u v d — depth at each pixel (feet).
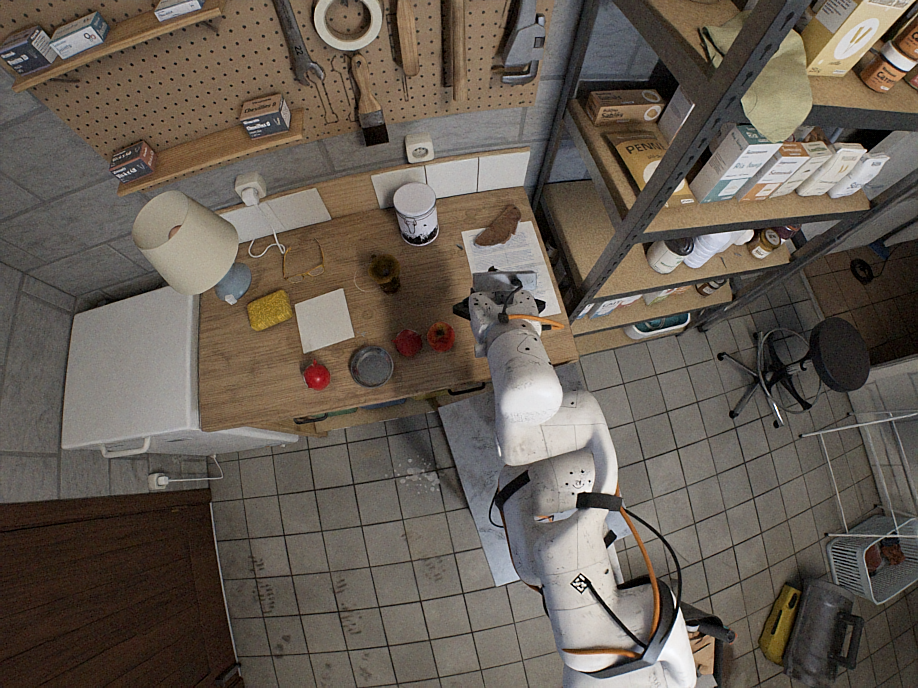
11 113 1.525
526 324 1.610
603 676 1.039
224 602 4.804
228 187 2.807
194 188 2.683
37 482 2.566
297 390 3.028
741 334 6.275
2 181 1.879
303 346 3.120
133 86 1.657
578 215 3.644
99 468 3.349
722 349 6.182
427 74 2.222
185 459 4.985
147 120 1.893
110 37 1.273
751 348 6.193
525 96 2.547
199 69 1.727
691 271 3.481
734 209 2.400
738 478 5.483
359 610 4.893
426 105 2.477
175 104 1.873
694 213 2.371
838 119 1.370
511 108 2.750
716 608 4.830
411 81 2.250
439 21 1.866
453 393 3.360
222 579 4.932
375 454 5.634
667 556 5.134
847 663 3.301
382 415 5.301
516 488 1.803
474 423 2.915
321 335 3.150
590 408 1.435
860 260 6.891
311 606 4.881
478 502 2.734
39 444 2.681
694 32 1.389
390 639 4.765
